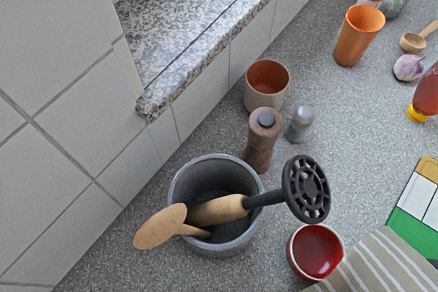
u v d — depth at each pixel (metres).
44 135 0.291
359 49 0.617
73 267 0.488
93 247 0.501
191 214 0.473
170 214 0.243
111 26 0.293
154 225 0.232
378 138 0.597
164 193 0.542
